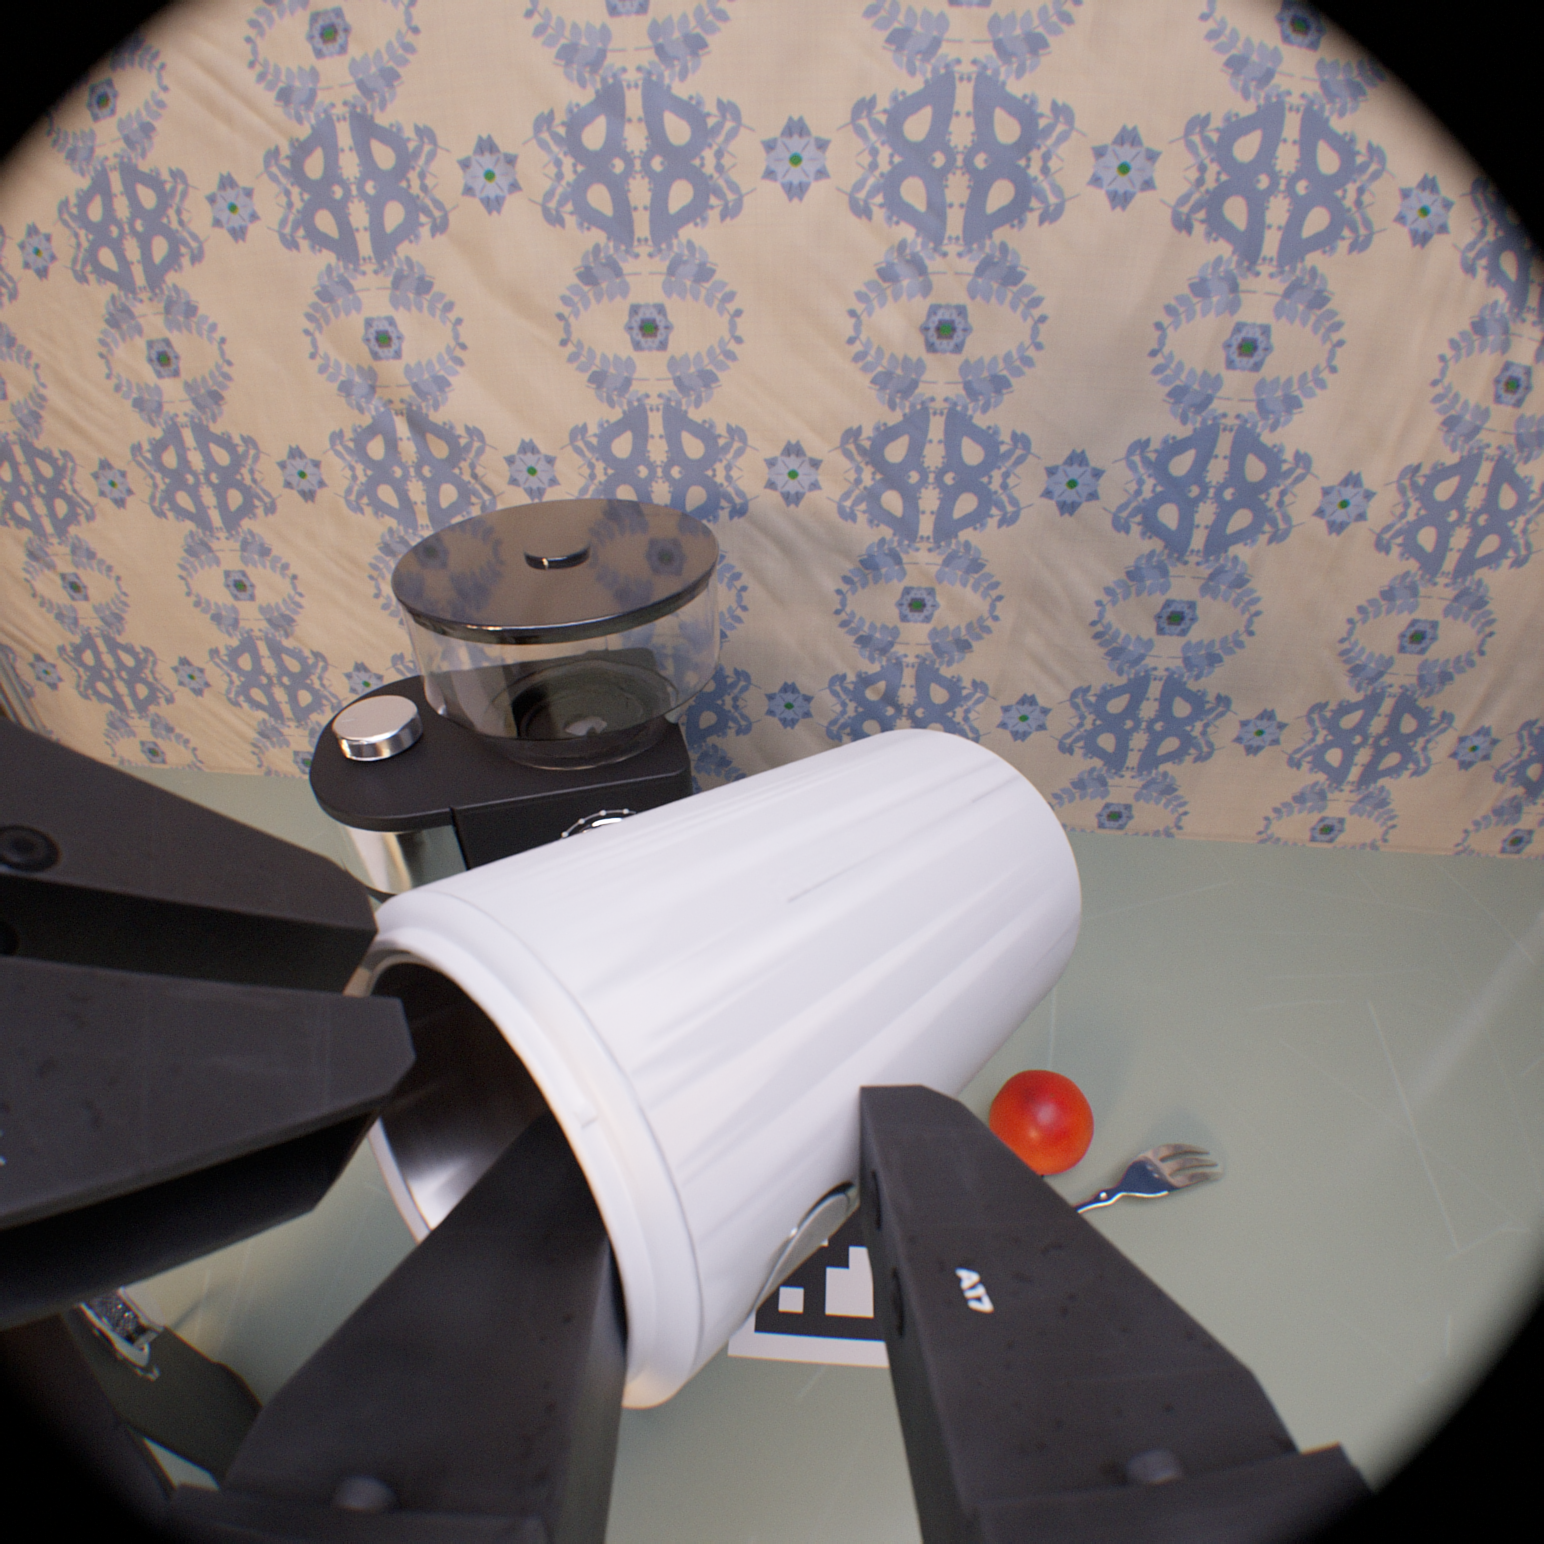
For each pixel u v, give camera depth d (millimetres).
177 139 445
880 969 144
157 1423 212
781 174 433
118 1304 241
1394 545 502
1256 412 470
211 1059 83
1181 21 357
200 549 627
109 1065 75
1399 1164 436
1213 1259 406
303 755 746
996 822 192
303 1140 105
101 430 573
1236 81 369
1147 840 669
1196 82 374
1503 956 551
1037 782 656
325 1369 82
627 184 445
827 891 147
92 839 96
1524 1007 514
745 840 151
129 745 772
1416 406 449
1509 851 629
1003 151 411
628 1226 103
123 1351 235
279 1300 399
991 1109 457
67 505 616
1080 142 402
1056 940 199
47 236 485
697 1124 108
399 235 474
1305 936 580
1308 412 464
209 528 615
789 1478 339
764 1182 115
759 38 393
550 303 490
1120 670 587
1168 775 635
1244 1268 400
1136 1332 84
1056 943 199
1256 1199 430
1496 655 533
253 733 738
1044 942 192
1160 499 511
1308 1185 433
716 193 443
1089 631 573
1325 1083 484
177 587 652
